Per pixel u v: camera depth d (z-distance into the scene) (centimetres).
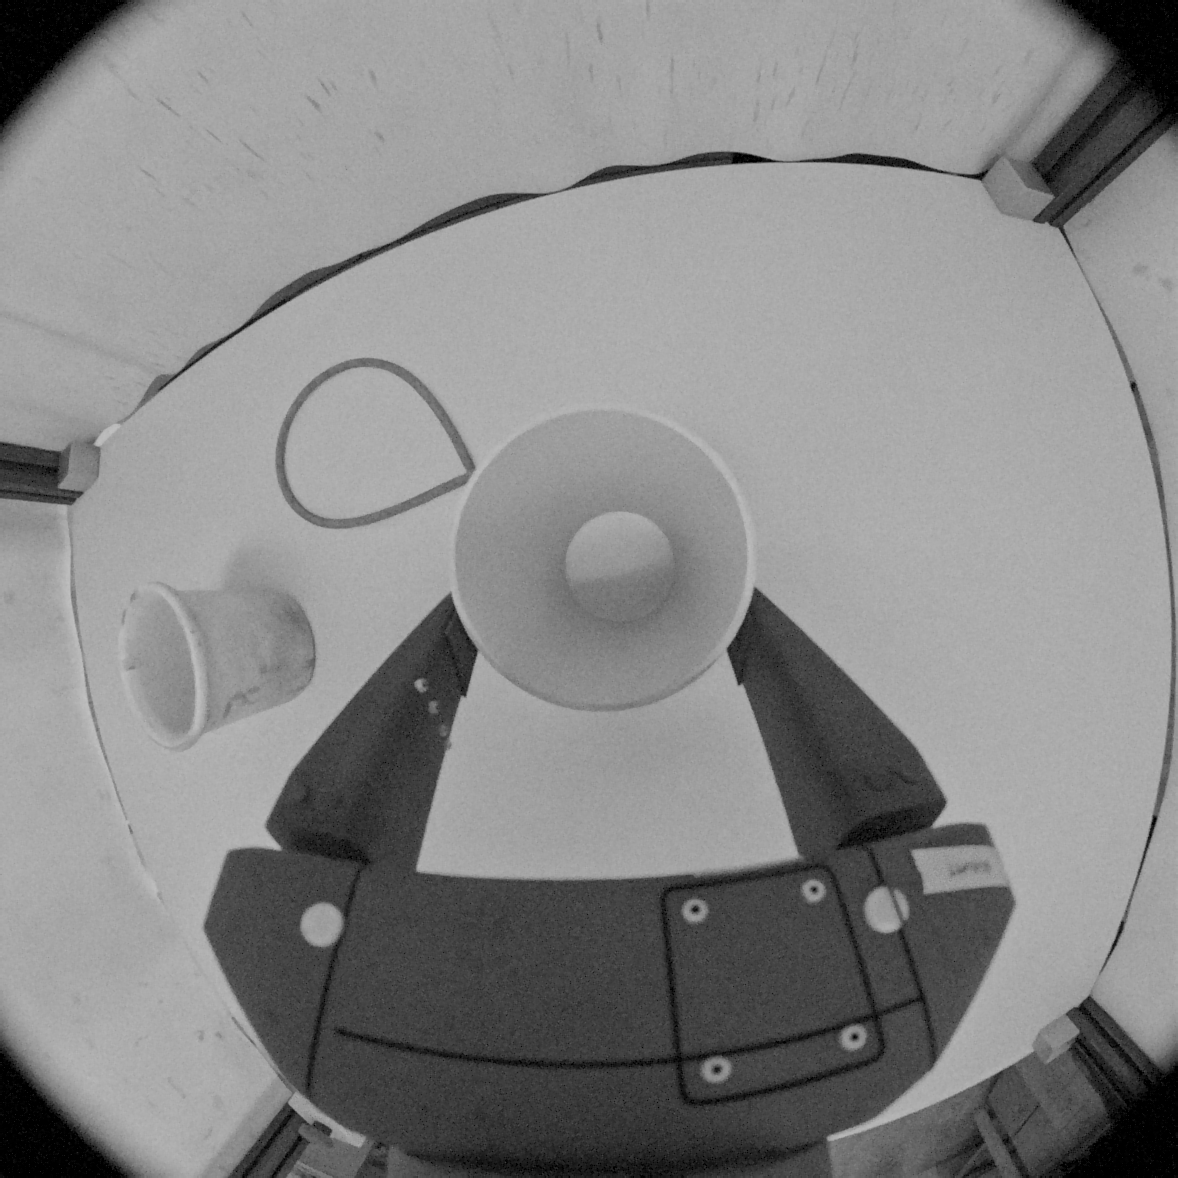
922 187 19.3
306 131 12.7
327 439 23.9
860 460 20.8
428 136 16.6
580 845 22.8
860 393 20.7
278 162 13.9
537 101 15.0
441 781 23.6
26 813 16.9
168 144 9.1
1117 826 18.2
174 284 17.7
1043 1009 18.4
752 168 20.7
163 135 8.4
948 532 20.3
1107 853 18.3
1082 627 19.1
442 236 23.0
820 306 20.7
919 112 14.6
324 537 24.0
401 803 7.6
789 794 8.2
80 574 28.1
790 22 9.9
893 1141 84.7
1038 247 18.2
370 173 17.4
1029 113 10.8
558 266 22.2
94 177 7.6
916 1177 78.0
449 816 23.6
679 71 14.2
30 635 22.5
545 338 22.4
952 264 19.4
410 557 23.4
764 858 21.7
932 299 19.8
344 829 5.9
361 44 9.3
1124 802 18.2
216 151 11.2
